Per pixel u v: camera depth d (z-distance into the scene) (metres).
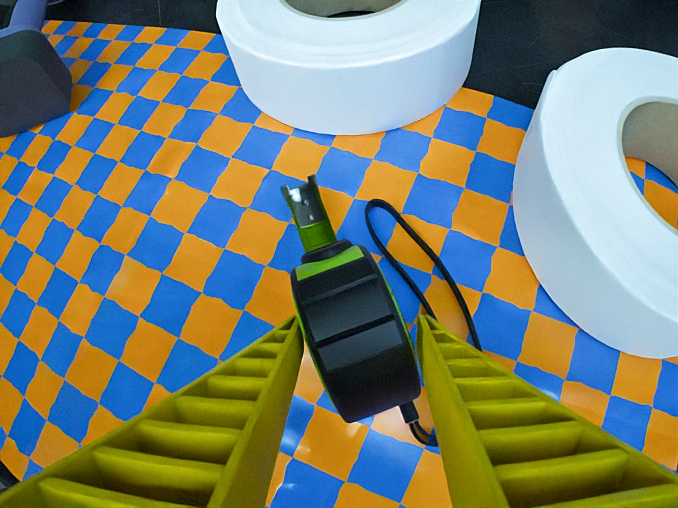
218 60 0.282
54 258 0.233
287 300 0.209
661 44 0.258
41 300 0.223
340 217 0.223
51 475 0.059
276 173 0.238
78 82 0.297
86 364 0.203
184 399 0.093
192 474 0.068
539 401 0.089
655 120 0.185
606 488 0.066
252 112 0.258
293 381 0.134
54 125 0.281
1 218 0.252
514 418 0.090
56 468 0.061
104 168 0.255
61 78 0.263
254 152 0.246
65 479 0.062
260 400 0.094
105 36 0.318
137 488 0.070
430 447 0.176
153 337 0.208
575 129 0.167
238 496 0.068
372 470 0.174
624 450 0.065
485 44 0.266
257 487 0.081
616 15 0.273
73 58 0.313
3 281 0.232
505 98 0.246
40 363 0.206
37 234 0.242
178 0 0.325
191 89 0.273
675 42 0.258
